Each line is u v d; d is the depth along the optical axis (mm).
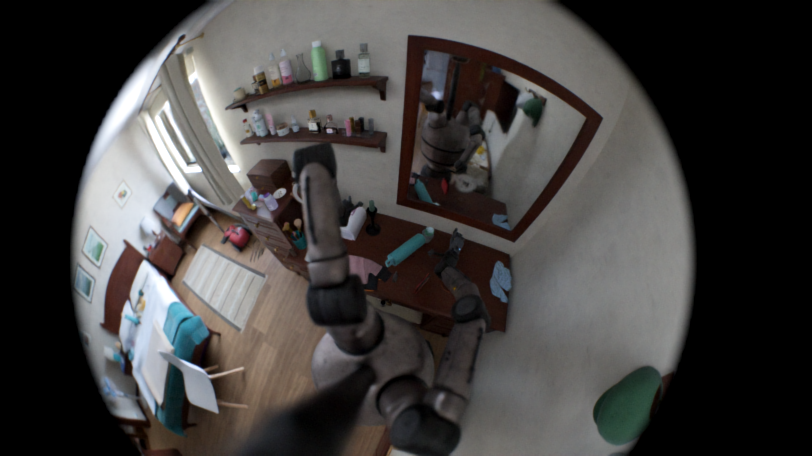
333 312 358
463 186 820
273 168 919
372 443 1111
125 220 792
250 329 1543
